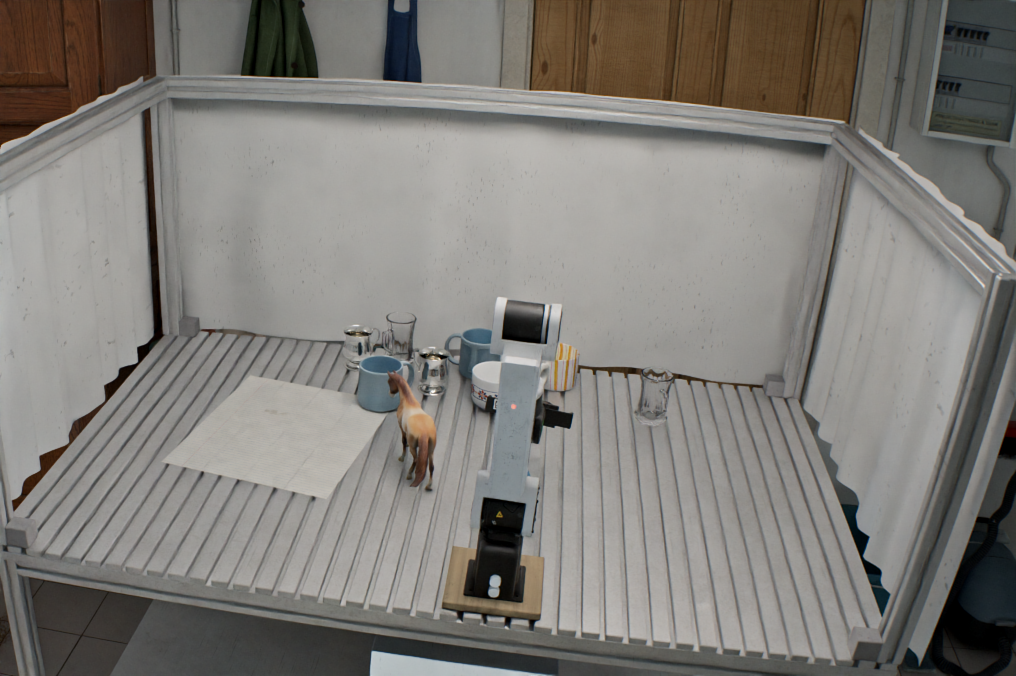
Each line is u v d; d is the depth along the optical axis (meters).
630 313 2.181
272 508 1.774
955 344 1.316
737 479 1.808
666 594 1.524
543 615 1.494
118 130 2.075
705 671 1.442
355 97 2.068
